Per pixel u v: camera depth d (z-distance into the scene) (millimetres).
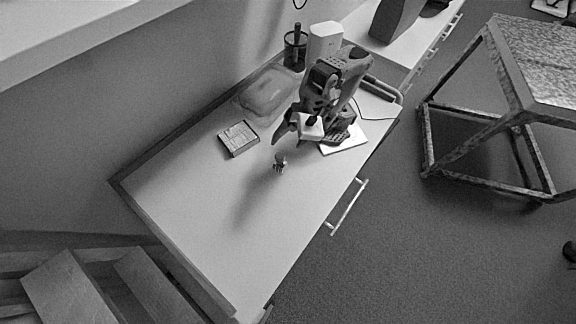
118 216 604
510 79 954
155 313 540
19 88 301
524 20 1127
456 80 2054
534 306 1140
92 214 528
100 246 511
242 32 577
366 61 366
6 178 348
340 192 485
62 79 334
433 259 1248
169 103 523
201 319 549
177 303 561
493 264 1242
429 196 1445
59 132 372
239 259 410
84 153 428
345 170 514
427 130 1587
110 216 580
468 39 2422
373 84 698
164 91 493
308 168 513
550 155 1647
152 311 542
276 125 575
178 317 543
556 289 1183
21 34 159
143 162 501
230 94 611
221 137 517
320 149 533
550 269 1235
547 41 1032
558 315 1121
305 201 472
